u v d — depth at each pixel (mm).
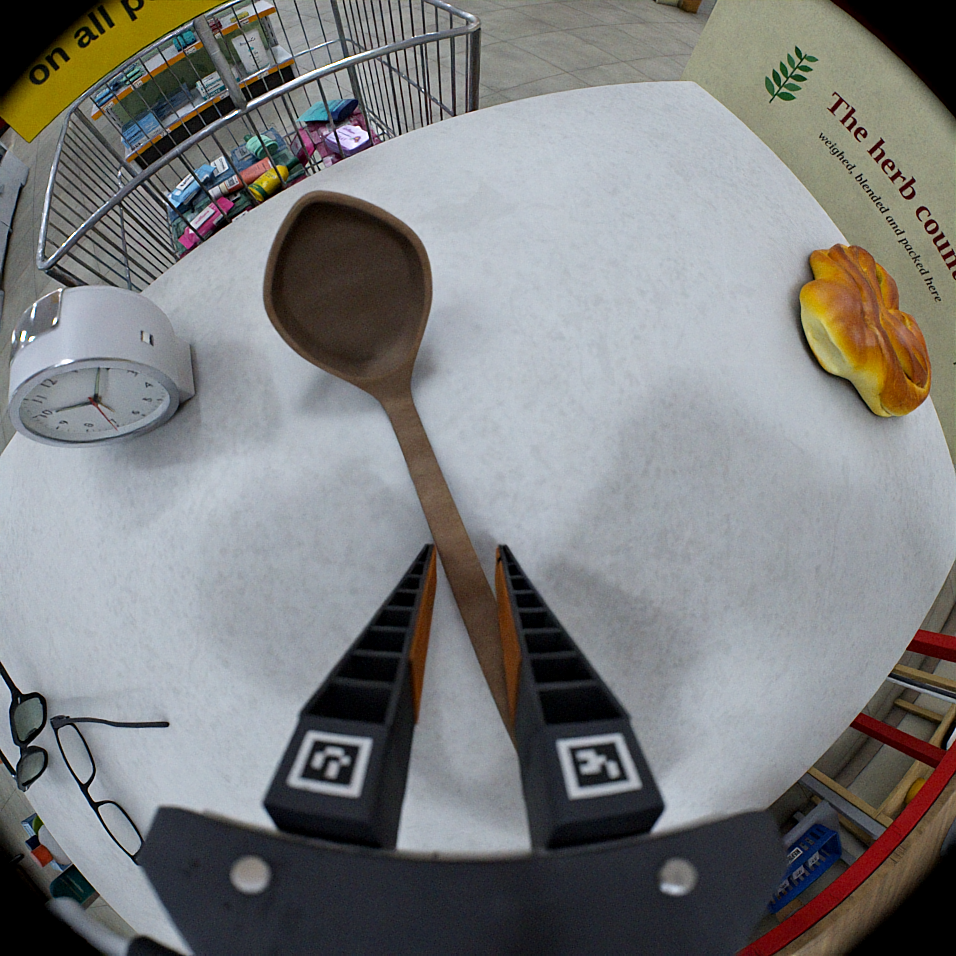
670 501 193
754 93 672
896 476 199
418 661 103
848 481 197
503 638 129
